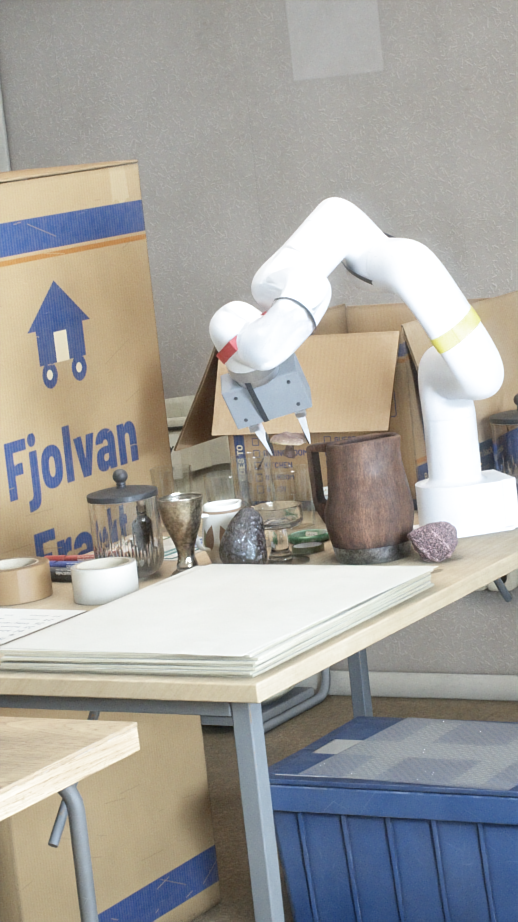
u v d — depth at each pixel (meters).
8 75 6.288
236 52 5.950
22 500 4.137
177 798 4.516
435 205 5.757
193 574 3.585
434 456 3.820
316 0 5.820
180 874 4.520
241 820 5.148
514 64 5.600
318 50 5.839
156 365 4.489
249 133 5.970
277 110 5.921
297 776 4.250
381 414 4.013
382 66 5.764
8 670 3.224
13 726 3.098
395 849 4.177
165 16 6.030
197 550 3.925
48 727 3.074
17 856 4.103
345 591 3.348
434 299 3.655
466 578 3.495
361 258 3.718
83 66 6.172
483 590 5.866
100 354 4.338
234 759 5.625
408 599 3.392
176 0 6.007
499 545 3.701
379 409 4.017
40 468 4.181
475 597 5.880
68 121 6.222
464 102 5.677
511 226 5.671
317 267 3.674
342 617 3.234
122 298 4.400
